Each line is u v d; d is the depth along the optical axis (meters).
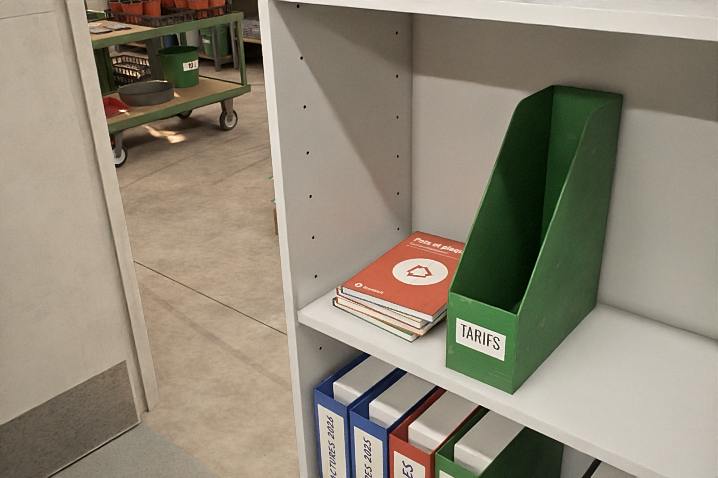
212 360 2.628
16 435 1.986
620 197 0.959
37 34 1.734
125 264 2.150
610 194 0.967
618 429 0.795
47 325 1.968
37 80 1.765
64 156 1.871
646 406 0.828
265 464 2.142
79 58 1.868
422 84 1.104
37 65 1.755
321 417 1.118
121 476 2.115
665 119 0.884
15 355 1.921
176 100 4.813
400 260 1.069
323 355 1.122
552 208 1.009
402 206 1.184
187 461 2.163
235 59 6.905
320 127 0.977
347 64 0.986
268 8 0.851
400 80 1.089
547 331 0.892
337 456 1.127
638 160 0.925
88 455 2.199
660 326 0.974
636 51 0.878
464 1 0.686
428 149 1.141
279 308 2.941
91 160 1.986
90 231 1.988
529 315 0.830
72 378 2.075
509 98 1.015
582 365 0.902
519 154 0.913
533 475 1.095
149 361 2.337
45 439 2.060
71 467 2.155
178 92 5.007
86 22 1.870
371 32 1.008
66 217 1.923
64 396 2.069
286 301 1.038
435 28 1.053
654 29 0.583
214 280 3.171
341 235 1.077
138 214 3.856
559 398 0.846
